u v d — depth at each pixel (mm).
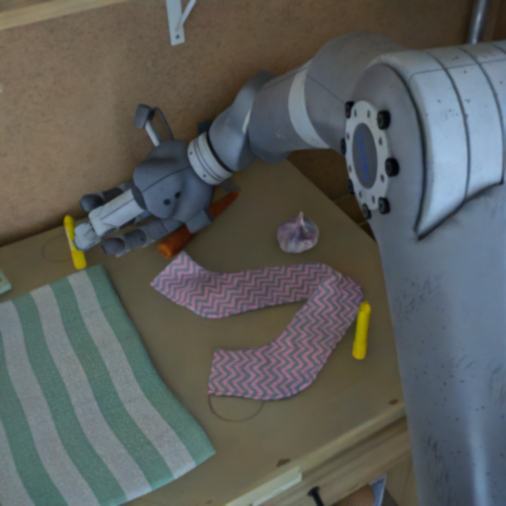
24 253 912
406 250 338
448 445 335
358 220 1327
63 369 747
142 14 866
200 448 663
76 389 726
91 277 856
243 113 703
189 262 861
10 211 937
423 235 335
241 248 903
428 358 337
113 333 782
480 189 318
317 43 1039
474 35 885
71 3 629
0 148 875
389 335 778
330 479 755
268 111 597
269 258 886
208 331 793
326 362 752
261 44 987
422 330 337
